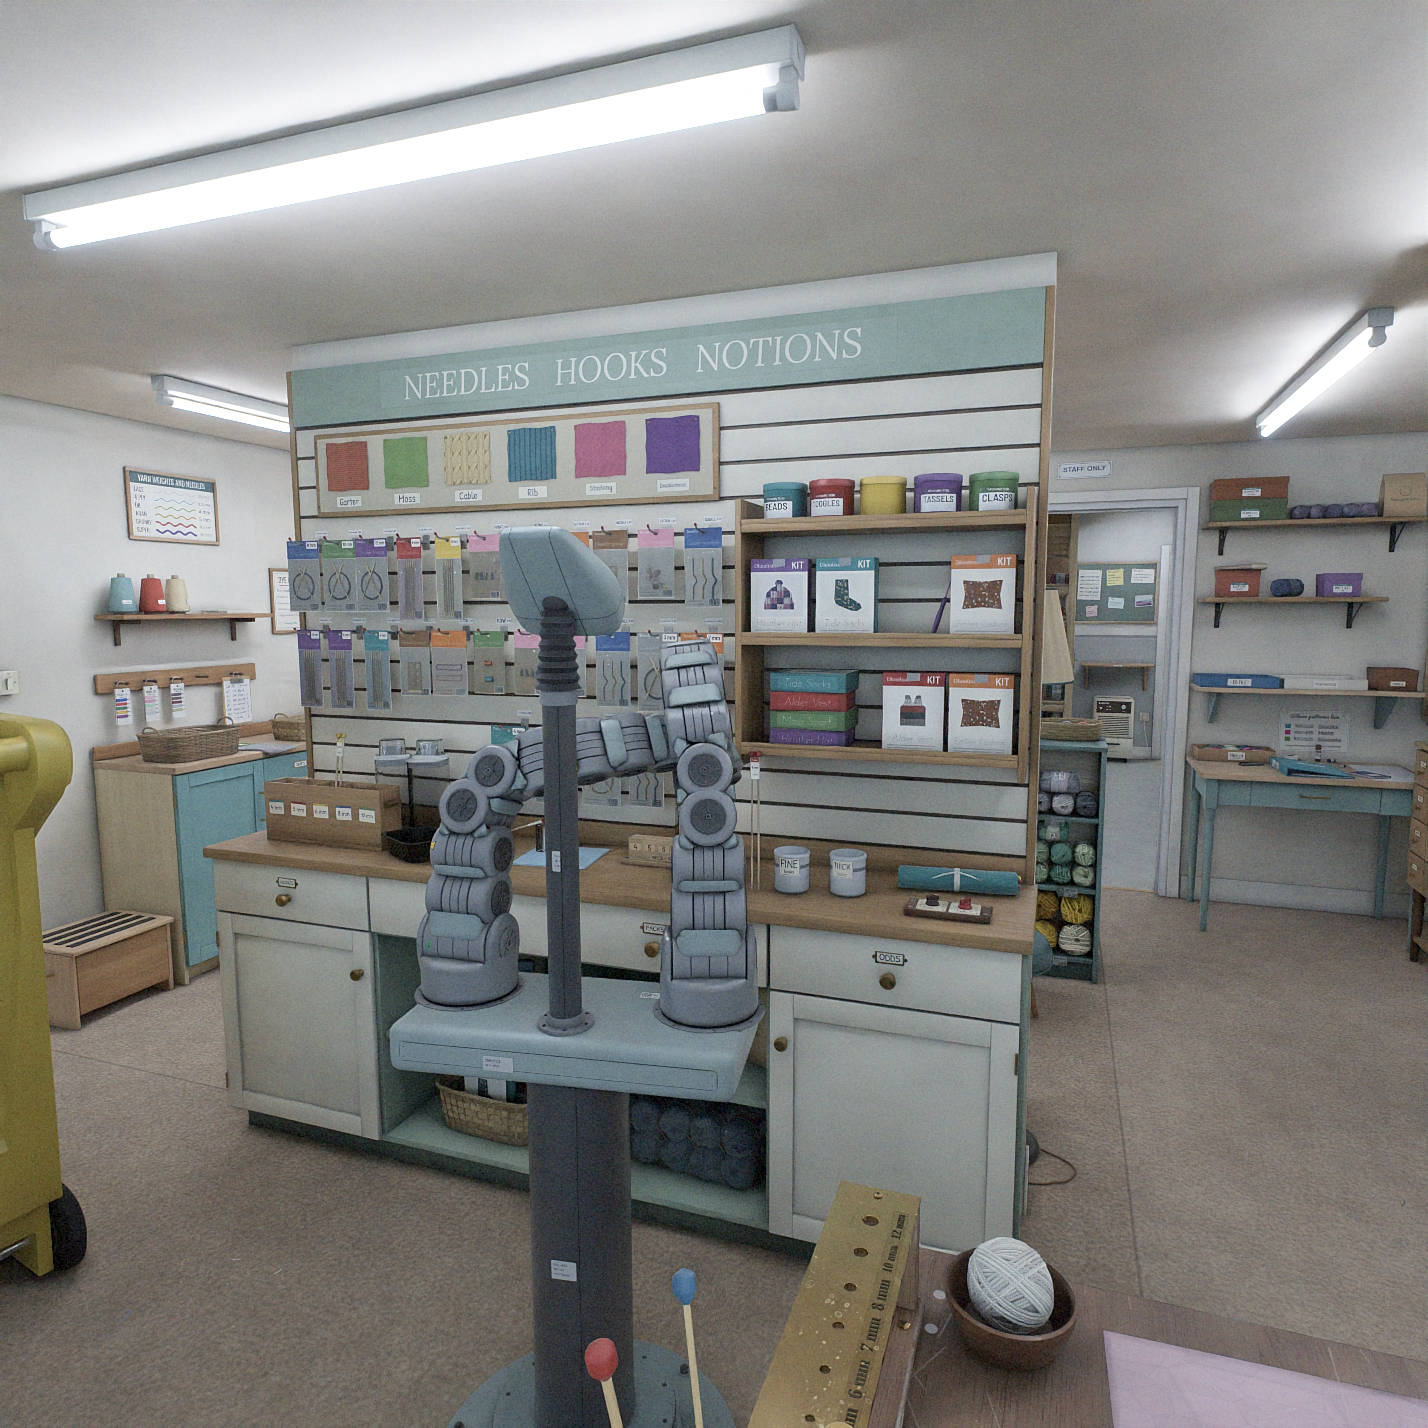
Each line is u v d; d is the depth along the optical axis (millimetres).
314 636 2809
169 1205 2396
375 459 2736
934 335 2175
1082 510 4885
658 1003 1564
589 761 1583
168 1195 2436
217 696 4406
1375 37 1306
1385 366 3123
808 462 2316
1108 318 2588
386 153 1536
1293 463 4499
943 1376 741
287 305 2453
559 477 2538
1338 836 4603
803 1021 2073
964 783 2275
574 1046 1433
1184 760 4790
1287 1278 2123
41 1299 2072
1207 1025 3398
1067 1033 3338
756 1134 2294
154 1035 3347
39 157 1642
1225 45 1324
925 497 2076
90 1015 3512
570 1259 1502
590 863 2422
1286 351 2933
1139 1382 734
